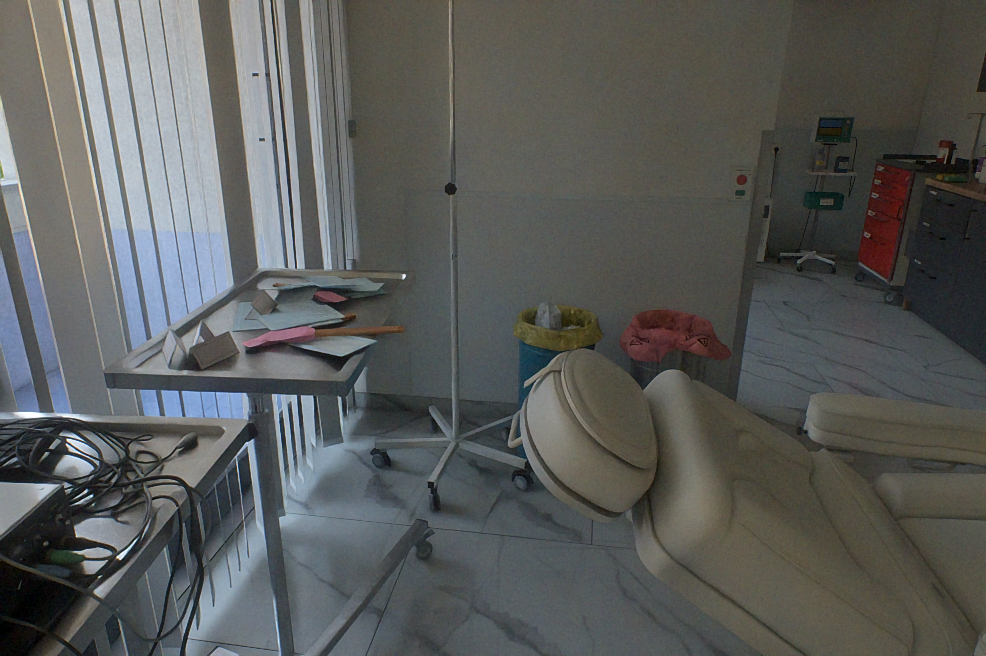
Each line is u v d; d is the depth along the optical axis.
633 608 1.998
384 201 2.882
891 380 3.560
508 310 2.955
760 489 1.069
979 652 0.880
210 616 1.960
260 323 1.540
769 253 6.120
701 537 0.974
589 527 2.364
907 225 4.625
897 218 4.632
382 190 2.867
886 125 5.634
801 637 0.973
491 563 2.183
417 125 2.754
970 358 3.855
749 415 1.392
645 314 2.646
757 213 2.656
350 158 2.843
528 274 2.886
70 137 1.332
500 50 2.608
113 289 1.436
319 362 1.338
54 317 1.374
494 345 3.020
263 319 1.507
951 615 1.046
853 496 1.308
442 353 3.074
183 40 1.706
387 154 2.813
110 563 0.776
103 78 1.415
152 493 0.943
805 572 0.965
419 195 2.847
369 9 2.635
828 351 3.947
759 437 1.359
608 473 1.027
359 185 2.876
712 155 2.613
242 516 2.411
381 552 2.232
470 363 3.069
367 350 1.383
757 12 2.429
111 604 0.751
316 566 2.166
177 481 0.972
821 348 3.992
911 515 1.395
